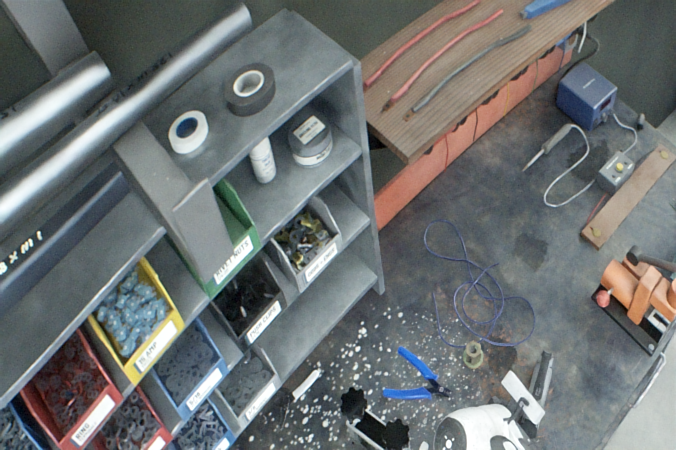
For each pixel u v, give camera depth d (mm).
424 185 1469
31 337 573
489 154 1548
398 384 1292
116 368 733
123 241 632
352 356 1299
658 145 1654
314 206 994
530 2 1153
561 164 1571
